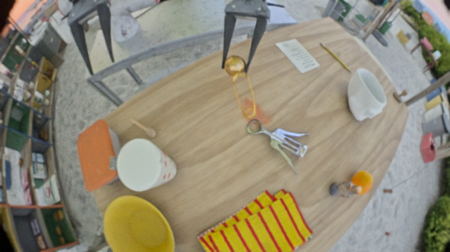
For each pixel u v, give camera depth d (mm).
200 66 449
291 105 416
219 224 311
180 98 412
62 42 1520
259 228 296
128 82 1331
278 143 361
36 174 705
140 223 299
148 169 217
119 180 333
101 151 284
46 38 997
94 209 925
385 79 495
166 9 609
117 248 229
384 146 385
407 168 1105
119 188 326
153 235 291
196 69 445
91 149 283
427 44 1401
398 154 1166
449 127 747
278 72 452
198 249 291
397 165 1122
